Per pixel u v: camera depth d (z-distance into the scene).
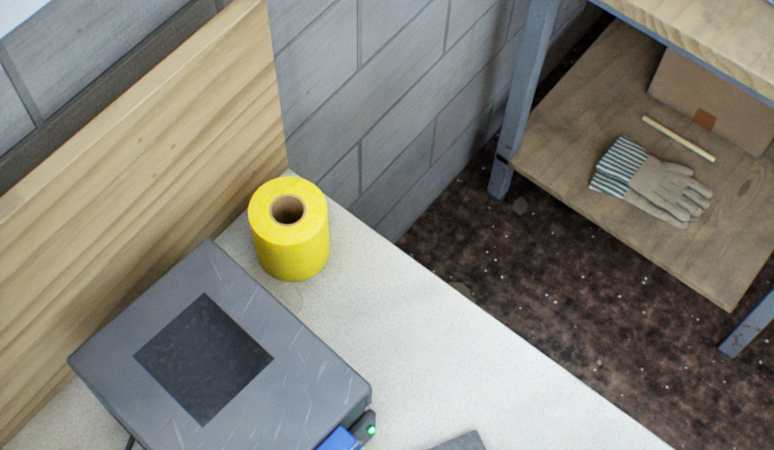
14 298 0.911
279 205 1.132
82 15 0.878
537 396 1.112
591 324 2.131
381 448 1.077
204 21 1.046
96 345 0.960
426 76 1.730
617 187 2.069
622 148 2.099
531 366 1.131
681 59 2.053
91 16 0.889
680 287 2.182
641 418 2.026
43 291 0.946
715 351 2.106
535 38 1.740
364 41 1.421
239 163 1.135
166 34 1.003
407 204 2.113
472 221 2.255
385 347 1.138
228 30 0.944
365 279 1.182
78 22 0.879
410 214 2.181
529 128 2.150
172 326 0.971
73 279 0.979
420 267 1.192
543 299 2.159
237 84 1.021
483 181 2.311
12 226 0.842
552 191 2.076
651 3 1.473
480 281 2.177
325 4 1.253
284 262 1.128
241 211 1.219
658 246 2.007
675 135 2.136
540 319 2.134
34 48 0.852
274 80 1.084
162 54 1.018
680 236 2.021
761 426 2.024
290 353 0.961
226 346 0.962
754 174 2.103
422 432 1.088
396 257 1.198
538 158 2.110
